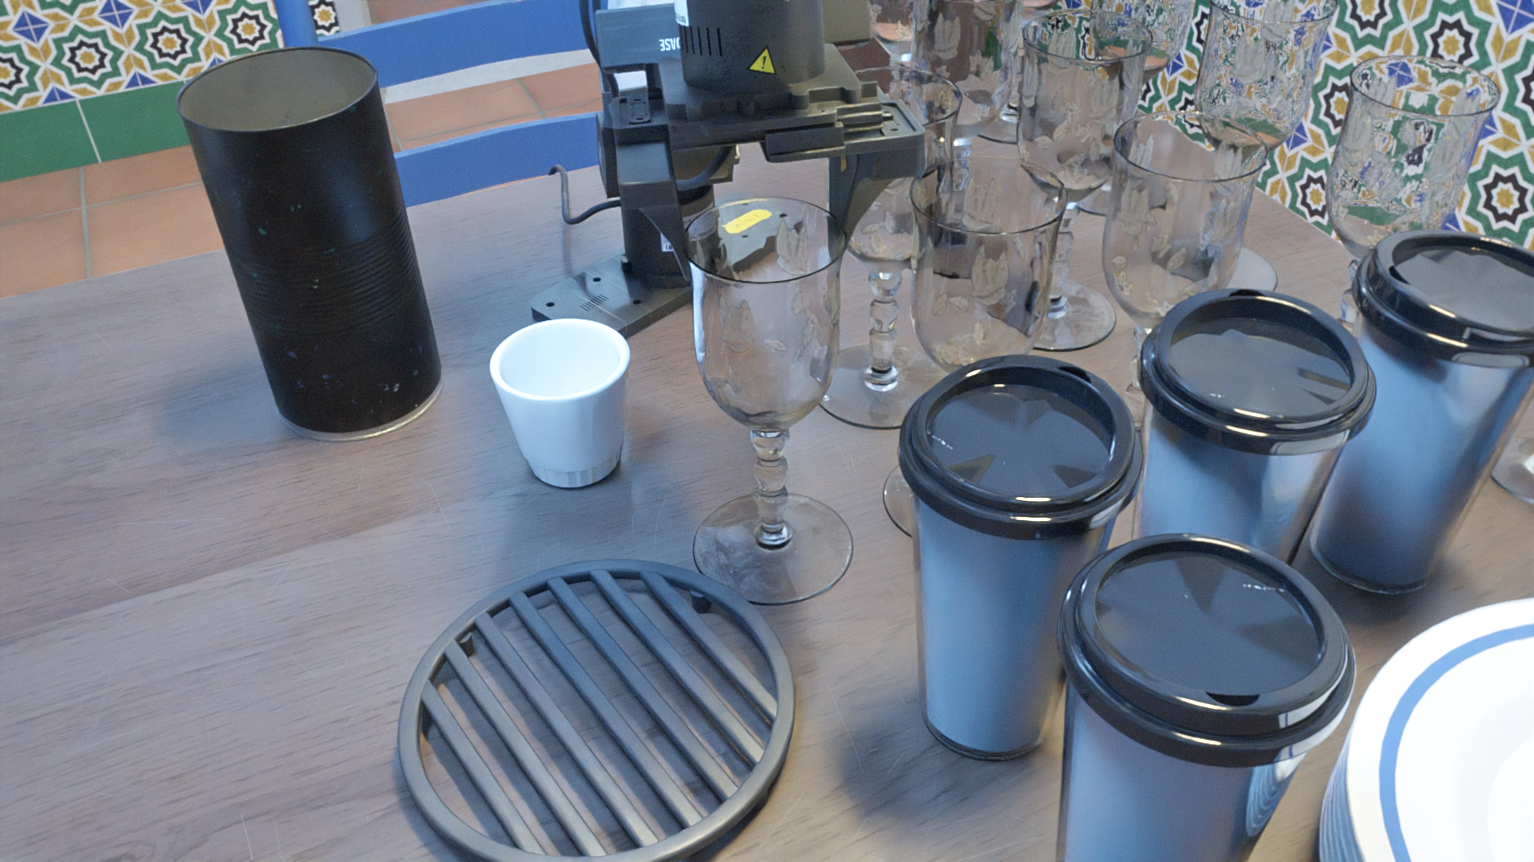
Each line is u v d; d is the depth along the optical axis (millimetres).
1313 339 557
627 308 859
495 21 1253
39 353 854
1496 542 691
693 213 851
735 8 489
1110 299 872
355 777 594
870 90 501
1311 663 423
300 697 630
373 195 704
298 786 591
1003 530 481
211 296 901
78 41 2517
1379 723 528
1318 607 433
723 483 741
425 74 1251
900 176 504
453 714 620
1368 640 641
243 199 678
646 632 633
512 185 1011
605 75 734
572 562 696
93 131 2619
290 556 704
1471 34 1694
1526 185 1681
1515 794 516
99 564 703
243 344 856
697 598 658
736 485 739
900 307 871
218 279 918
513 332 860
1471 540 692
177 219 2478
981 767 590
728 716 593
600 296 871
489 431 782
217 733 615
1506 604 574
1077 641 432
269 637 660
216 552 708
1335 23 1895
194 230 2445
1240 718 395
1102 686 417
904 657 640
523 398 688
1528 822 507
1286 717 398
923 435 506
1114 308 864
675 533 711
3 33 2458
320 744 608
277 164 664
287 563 700
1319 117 1972
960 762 592
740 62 498
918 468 500
